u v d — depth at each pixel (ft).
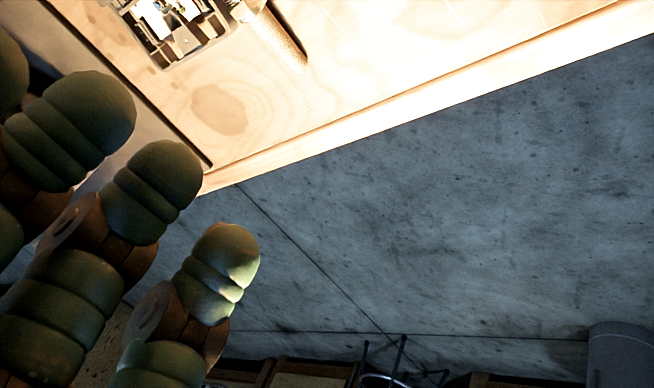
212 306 0.309
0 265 0.231
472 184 5.080
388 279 7.125
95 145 0.252
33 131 0.237
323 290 8.251
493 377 7.925
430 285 6.779
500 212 5.209
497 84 0.814
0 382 0.234
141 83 1.211
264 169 1.260
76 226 0.276
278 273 8.496
